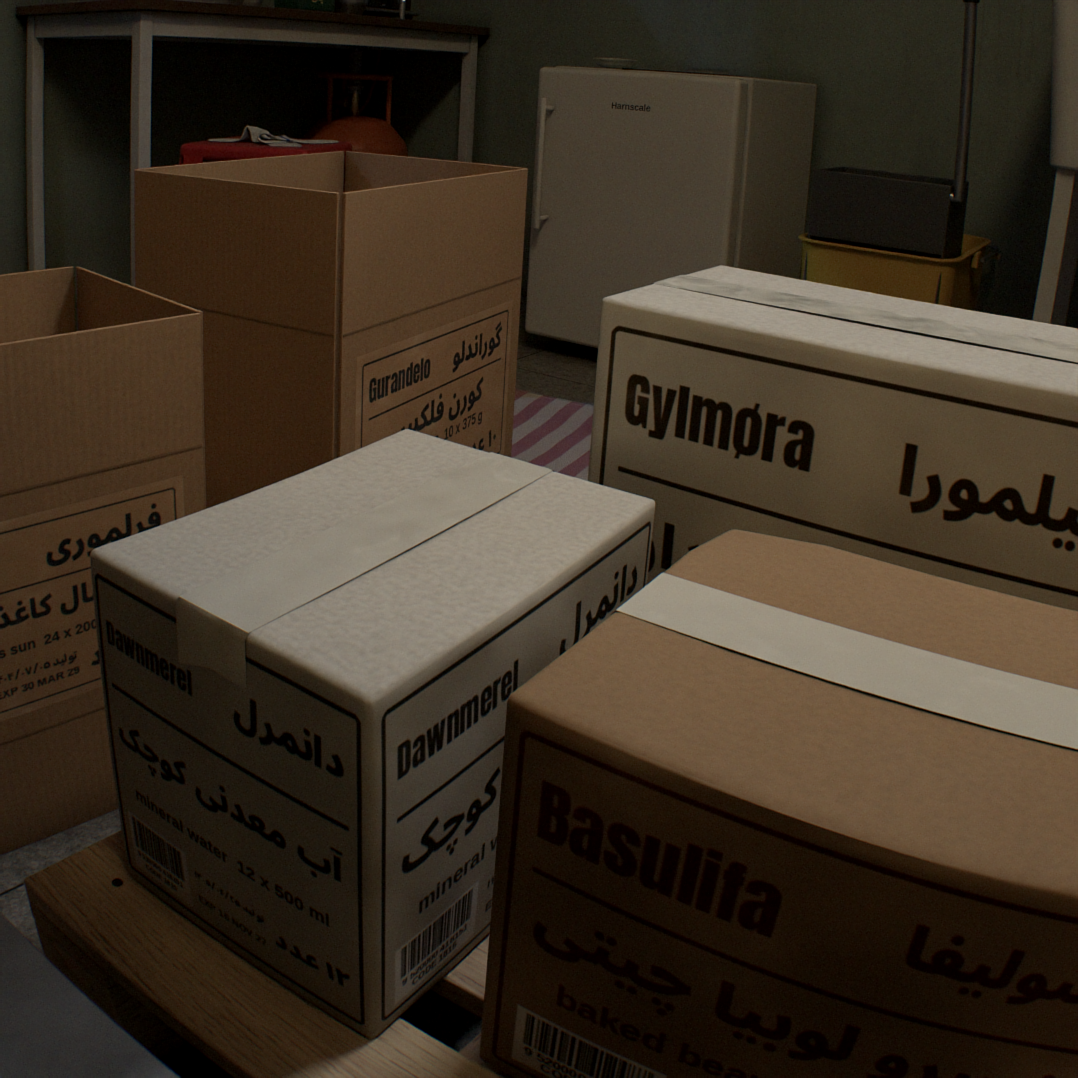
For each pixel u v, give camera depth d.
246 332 0.962
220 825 0.477
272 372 0.953
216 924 0.502
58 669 0.724
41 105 2.258
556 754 0.381
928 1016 0.294
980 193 2.116
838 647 0.430
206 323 0.986
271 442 0.967
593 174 2.133
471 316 1.122
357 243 0.916
